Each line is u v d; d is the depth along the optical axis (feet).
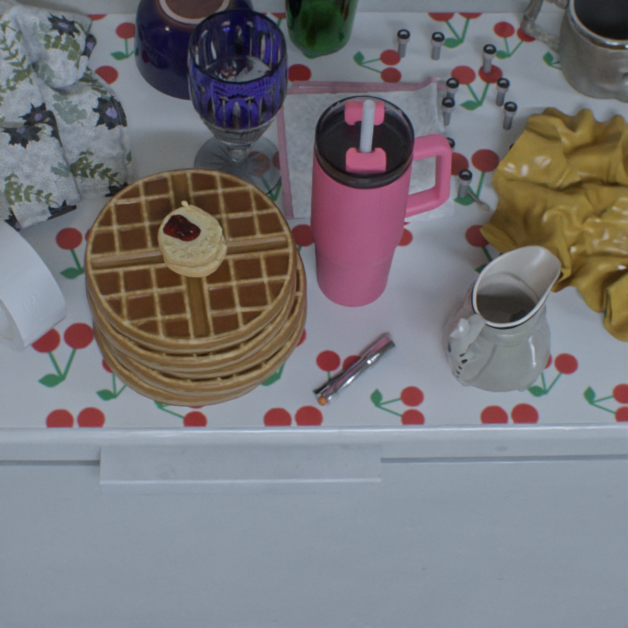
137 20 5.552
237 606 6.183
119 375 5.082
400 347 5.182
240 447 5.089
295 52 5.737
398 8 5.845
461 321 4.798
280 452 5.082
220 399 5.050
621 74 5.489
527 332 4.880
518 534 5.691
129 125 5.582
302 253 5.344
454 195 5.457
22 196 5.327
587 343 5.193
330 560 5.844
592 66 5.487
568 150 5.494
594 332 5.212
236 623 6.323
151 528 5.606
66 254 5.336
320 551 5.779
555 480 5.352
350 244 4.915
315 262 5.328
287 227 4.954
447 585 6.049
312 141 5.526
